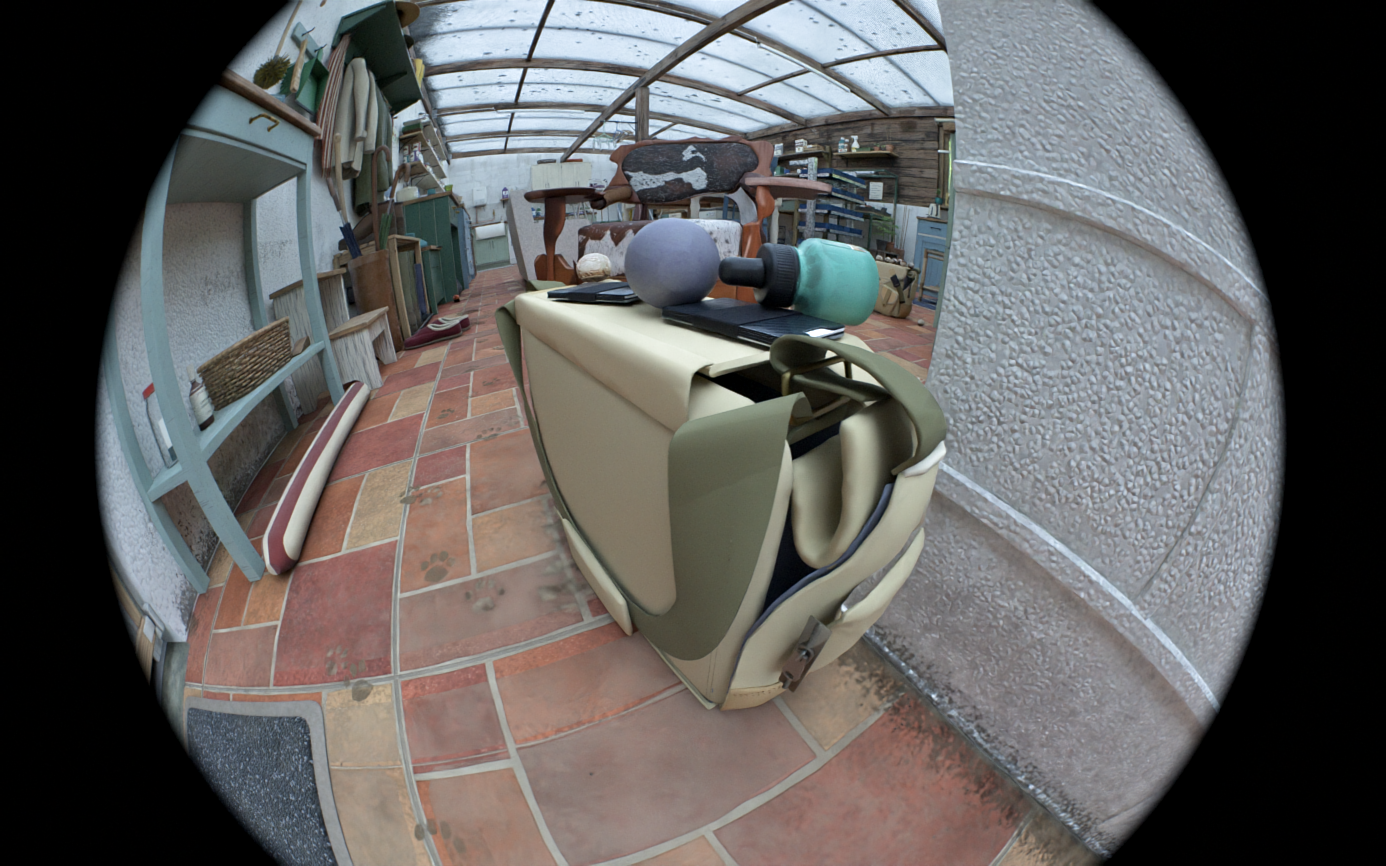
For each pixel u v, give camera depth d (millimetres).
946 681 224
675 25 1710
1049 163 86
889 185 3202
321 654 219
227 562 246
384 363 1081
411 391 842
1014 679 162
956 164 134
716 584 155
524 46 1762
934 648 237
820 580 129
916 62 1533
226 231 242
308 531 370
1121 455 98
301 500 366
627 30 1766
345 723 166
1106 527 108
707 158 1411
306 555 330
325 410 763
